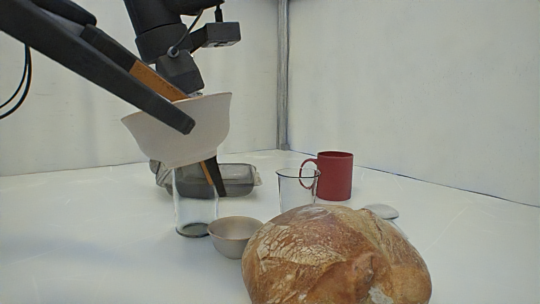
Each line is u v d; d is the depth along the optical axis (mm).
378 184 771
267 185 762
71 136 888
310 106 1184
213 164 350
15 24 135
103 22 893
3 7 132
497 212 560
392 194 686
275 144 1331
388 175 865
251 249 312
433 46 751
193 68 295
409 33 804
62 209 563
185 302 309
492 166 662
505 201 624
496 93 642
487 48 648
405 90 834
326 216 296
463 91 700
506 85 622
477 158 688
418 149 815
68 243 428
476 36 664
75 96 877
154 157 193
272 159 1095
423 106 791
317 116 1148
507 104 623
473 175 698
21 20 136
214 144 199
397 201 637
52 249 407
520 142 605
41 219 511
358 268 244
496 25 627
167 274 360
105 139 947
